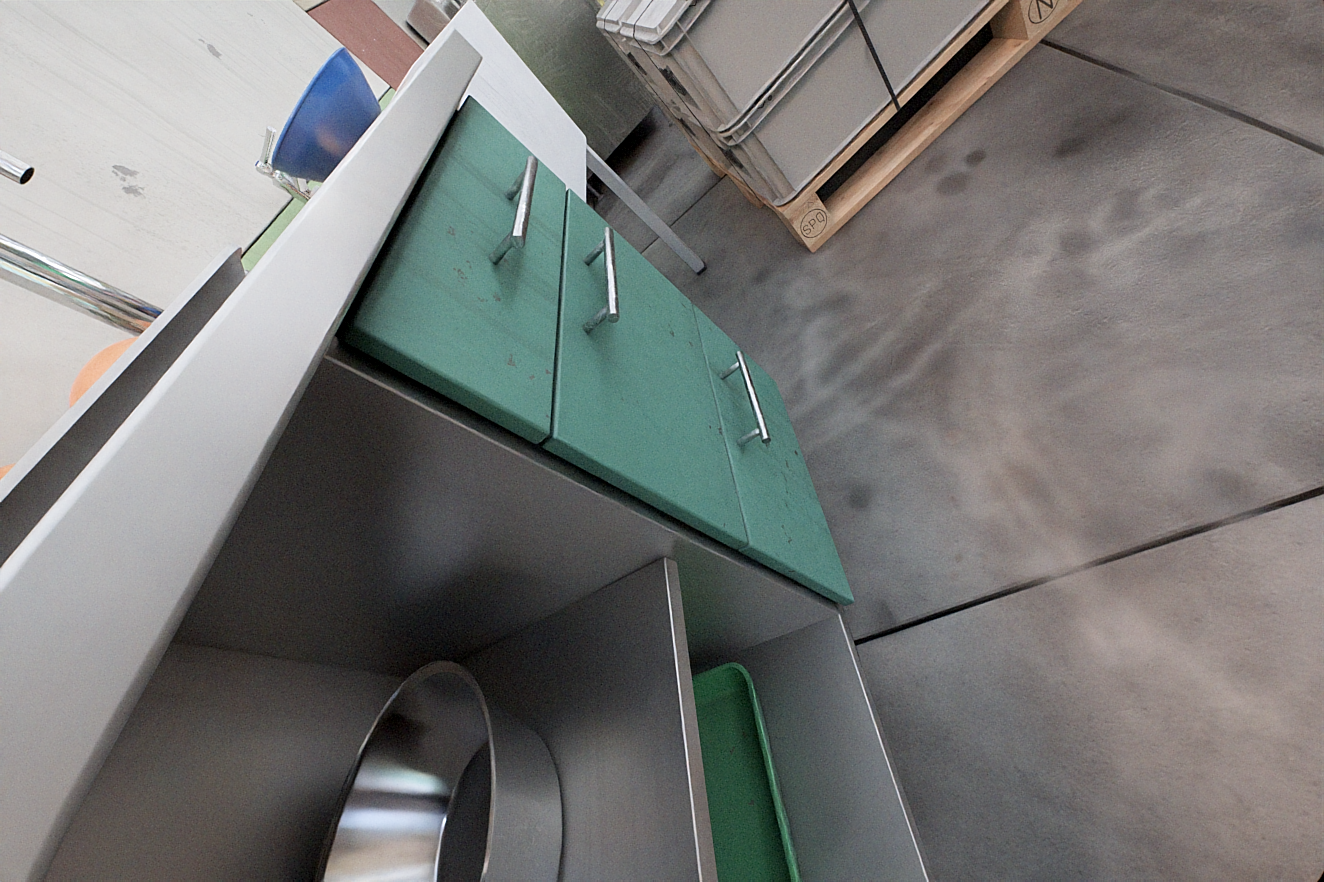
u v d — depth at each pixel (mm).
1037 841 540
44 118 808
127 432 161
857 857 545
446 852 528
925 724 654
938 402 837
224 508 170
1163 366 647
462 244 410
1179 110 775
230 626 546
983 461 747
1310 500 516
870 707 602
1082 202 816
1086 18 971
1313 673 467
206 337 194
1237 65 746
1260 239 637
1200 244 679
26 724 119
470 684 451
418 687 526
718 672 711
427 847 528
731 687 728
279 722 595
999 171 954
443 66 486
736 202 1591
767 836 612
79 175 804
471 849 504
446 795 552
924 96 1196
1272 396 567
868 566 798
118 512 149
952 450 786
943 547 734
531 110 997
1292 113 671
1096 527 620
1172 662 530
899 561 768
